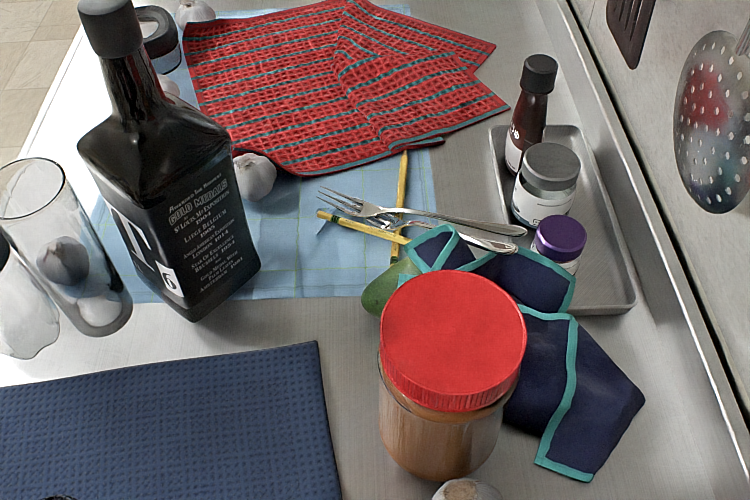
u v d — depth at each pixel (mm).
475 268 507
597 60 717
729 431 426
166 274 498
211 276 524
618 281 560
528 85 572
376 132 688
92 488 452
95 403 493
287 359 516
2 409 491
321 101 731
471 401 347
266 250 595
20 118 2070
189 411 490
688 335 481
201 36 811
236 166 609
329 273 578
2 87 2182
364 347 529
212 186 469
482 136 693
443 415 360
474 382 344
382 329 365
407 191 641
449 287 384
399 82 736
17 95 2150
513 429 482
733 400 439
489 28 828
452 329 365
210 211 482
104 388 502
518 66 774
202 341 535
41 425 483
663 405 491
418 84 734
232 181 485
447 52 771
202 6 800
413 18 839
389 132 678
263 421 484
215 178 467
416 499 450
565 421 466
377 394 502
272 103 729
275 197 638
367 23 827
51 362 524
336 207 614
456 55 771
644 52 587
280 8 866
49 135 708
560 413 463
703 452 461
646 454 467
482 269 514
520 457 468
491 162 667
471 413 360
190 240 481
